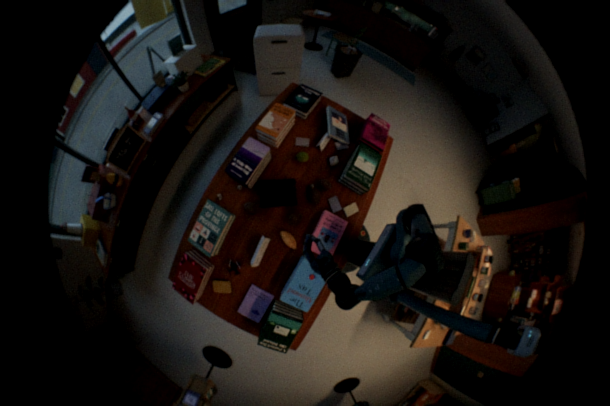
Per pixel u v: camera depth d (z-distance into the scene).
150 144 0.874
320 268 0.419
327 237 0.775
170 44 0.575
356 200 0.902
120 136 0.545
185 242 0.664
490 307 1.737
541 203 0.742
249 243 0.745
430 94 2.674
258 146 0.725
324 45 2.272
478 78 2.508
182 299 1.123
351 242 0.850
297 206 0.829
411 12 2.013
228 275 0.688
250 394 0.930
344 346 1.369
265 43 1.020
